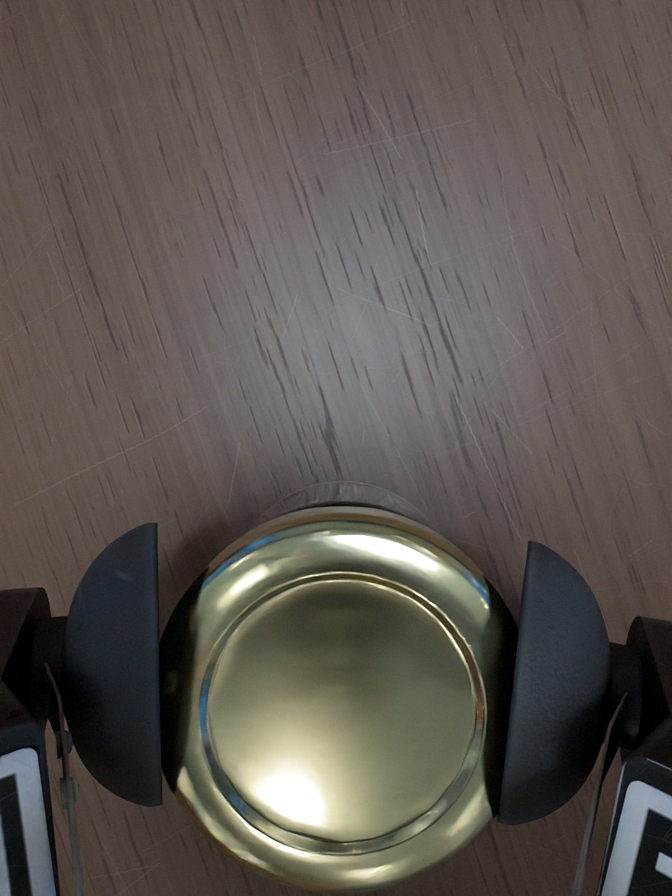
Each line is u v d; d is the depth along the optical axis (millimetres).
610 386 141
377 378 141
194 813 81
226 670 81
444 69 140
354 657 81
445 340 141
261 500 141
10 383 140
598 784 64
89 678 74
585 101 140
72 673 77
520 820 78
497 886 142
